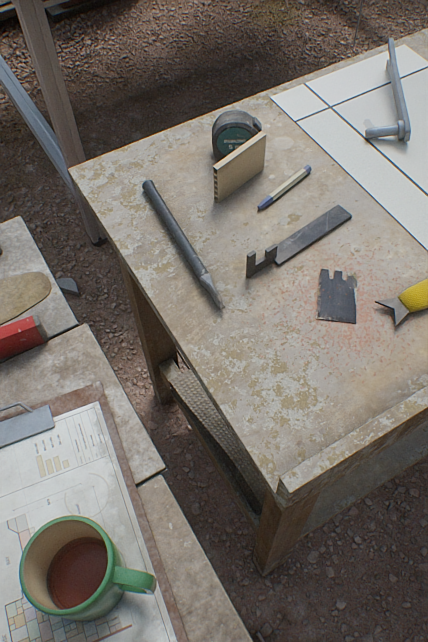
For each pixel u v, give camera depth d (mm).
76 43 2457
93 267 1779
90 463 624
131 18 2550
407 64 991
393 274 746
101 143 2091
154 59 2373
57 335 724
